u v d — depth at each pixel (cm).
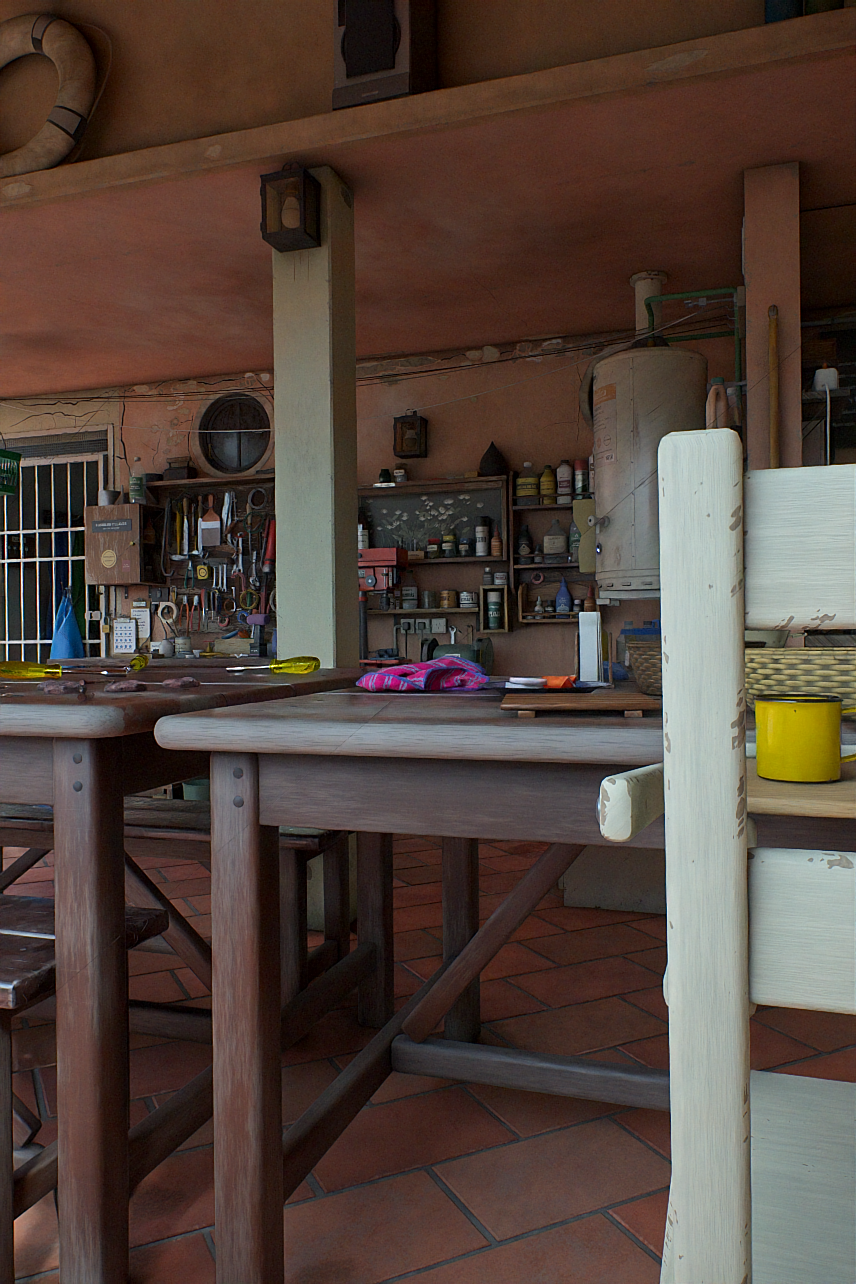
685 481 35.8
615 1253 136.2
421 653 446.2
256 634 463.0
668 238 337.8
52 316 412.9
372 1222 144.0
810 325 415.2
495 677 206.0
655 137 268.2
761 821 98.8
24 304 397.5
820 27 228.1
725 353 428.1
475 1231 141.6
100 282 373.7
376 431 481.8
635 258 355.7
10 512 602.9
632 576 357.3
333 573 281.6
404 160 279.6
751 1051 200.5
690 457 35.6
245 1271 117.5
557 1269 132.9
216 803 118.5
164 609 514.2
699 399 359.5
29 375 506.1
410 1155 162.3
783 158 281.1
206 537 501.9
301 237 275.0
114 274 365.5
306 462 283.9
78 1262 121.8
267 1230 118.3
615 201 308.1
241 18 304.7
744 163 283.8
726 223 325.9
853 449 411.5
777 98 249.1
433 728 104.6
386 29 263.5
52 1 327.9
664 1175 155.5
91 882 121.0
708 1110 37.6
